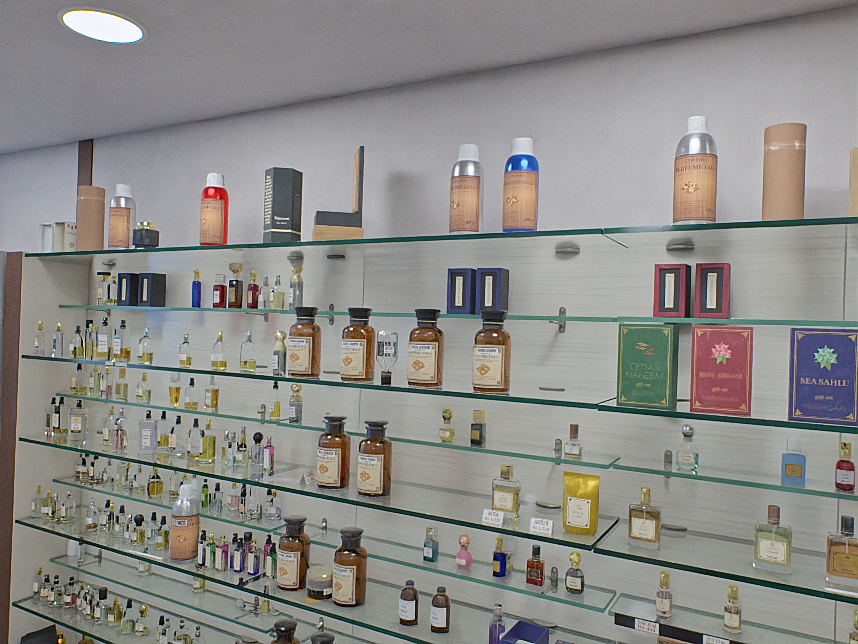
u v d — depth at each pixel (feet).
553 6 4.729
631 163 5.300
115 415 8.317
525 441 5.671
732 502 4.881
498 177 5.860
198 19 5.115
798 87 4.742
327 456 5.813
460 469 5.966
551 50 5.470
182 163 7.839
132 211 7.301
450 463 6.016
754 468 4.815
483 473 5.856
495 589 5.779
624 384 4.541
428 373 5.318
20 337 7.885
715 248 4.971
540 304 5.630
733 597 4.620
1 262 8.090
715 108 5.006
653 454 5.158
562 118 5.586
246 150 7.342
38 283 8.054
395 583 6.275
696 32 5.066
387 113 6.444
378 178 6.480
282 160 7.085
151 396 7.999
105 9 4.990
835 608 4.571
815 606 4.614
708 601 4.947
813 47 4.702
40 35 5.508
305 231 6.912
